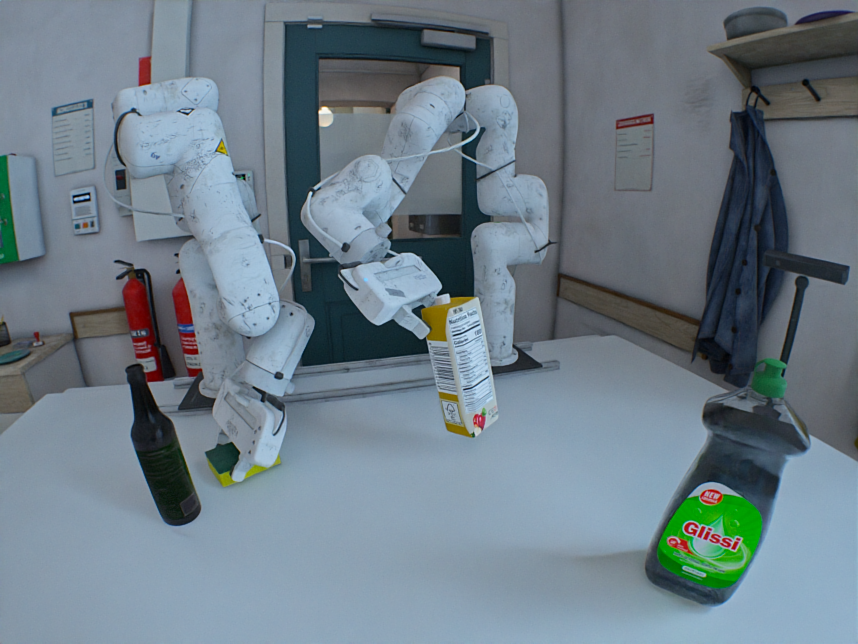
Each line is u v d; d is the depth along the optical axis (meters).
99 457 0.534
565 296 1.882
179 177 0.444
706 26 0.870
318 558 0.401
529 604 0.339
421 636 0.310
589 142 1.565
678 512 0.313
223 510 0.462
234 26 1.208
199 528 0.425
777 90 0.713
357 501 0.498
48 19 0.929
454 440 0.640
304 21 1.271
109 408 0.693
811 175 0.697
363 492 0.516
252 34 1.240
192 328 1.347
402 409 0.742
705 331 0.938
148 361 1.382
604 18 1.285
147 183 1.210
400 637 0.308
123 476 0.499
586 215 1.671
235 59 1.255
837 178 0.628
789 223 0.788
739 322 0.845
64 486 0.450
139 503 0.450
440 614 0.334
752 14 0.605
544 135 1.703
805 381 0.778
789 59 0.640
